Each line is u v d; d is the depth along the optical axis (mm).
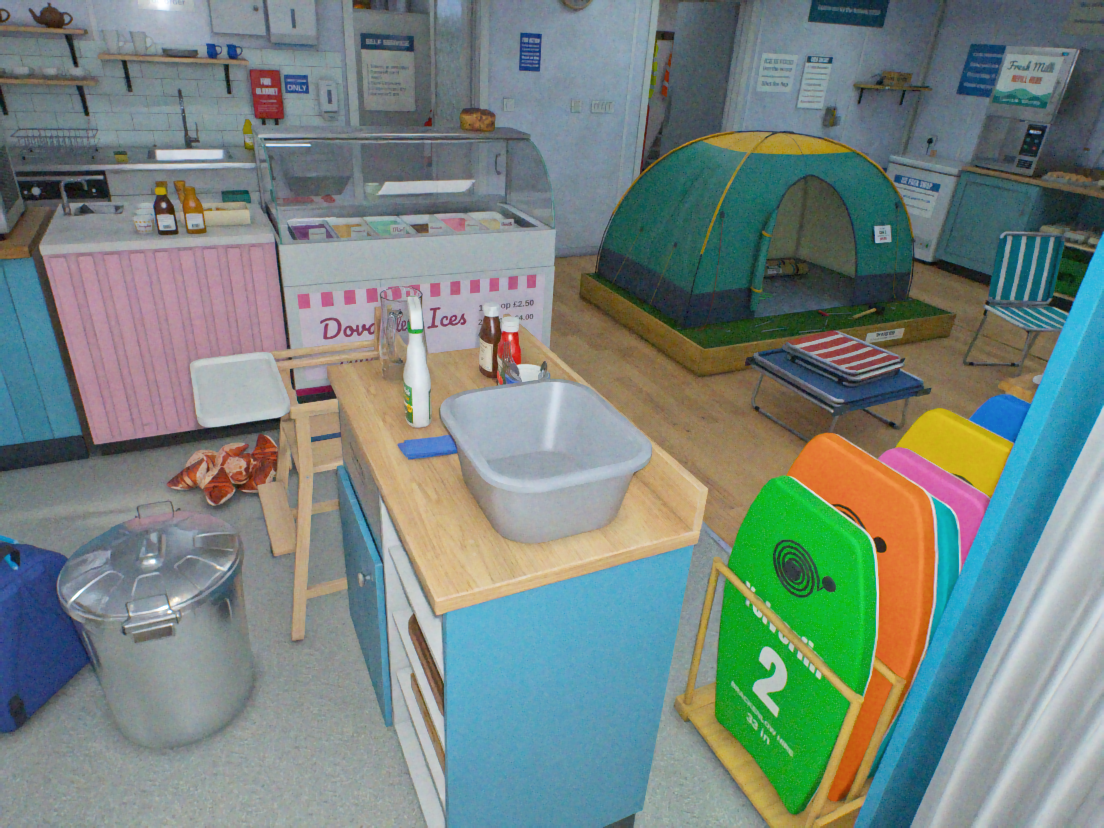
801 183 5567
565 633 1290
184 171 4199
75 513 2709
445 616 1149
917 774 1417
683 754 1946
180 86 4489
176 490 2875
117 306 2787
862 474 1488
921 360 4570
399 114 6468
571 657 1329
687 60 6703
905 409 3621
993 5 6341
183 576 1717
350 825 1722
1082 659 1054
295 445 2168
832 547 1439
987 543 1107
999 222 5965
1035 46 6086
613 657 1384
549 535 1241
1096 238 5420
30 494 2796
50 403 2887
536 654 1282
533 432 1496
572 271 5836
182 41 4396
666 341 4387
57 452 2976
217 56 4501
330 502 2571
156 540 1777
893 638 1500
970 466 1660
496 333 1768
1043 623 1109
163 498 2823
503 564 1192
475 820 1431
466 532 1261
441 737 1388
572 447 1493
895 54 6744
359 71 6175
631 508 1355
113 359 2865
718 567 1791
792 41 6211
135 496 2824
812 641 1553
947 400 4059
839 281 5448
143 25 4282
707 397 3912
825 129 6787
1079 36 5782
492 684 1268
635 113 5887
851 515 1539
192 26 4384
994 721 1213
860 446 3526
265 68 4639
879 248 4859
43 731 1895
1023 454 1036
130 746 1872
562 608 1257
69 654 2011
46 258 2624
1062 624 1108
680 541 1297
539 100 5500
